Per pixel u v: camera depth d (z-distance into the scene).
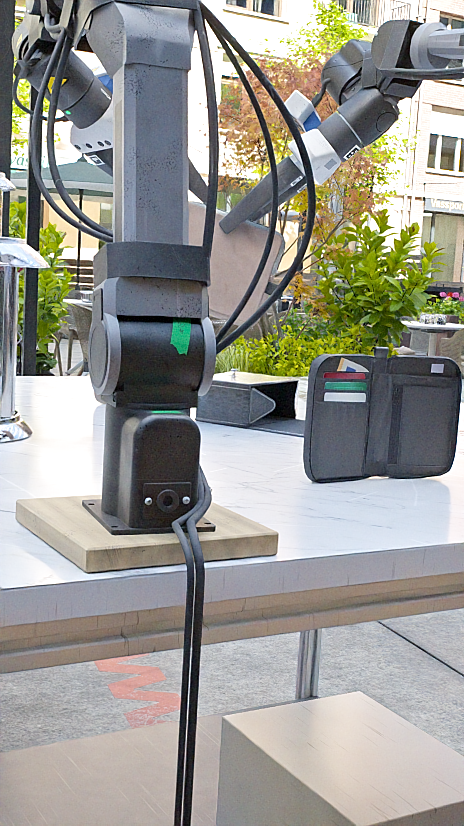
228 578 0.737
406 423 1.091
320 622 0.796
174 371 0.759
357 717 1.627
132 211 0.756
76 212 0.808
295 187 1.282
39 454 1.113
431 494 1.025
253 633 0.767
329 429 1.044
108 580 0.691
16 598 0.661
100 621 0.704
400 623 3.419
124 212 0.758
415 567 0.822
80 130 1.149
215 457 1.157
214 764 1.879
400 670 3.007
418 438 1.096
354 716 1.630
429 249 5.042
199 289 0.773
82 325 7.642
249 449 1.222
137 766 1.854
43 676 2.812
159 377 0.758
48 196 0.806
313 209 0.823
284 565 0.759
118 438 0.762
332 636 3.258
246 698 2.746
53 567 0.707
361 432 1.068
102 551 0.699
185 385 0.770
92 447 1.174
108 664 2.921
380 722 1.613
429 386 1.095
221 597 0.737
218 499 0.946
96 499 0.821
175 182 0.767
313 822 1.388
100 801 1.726
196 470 0.748
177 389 0.769
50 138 0.826
